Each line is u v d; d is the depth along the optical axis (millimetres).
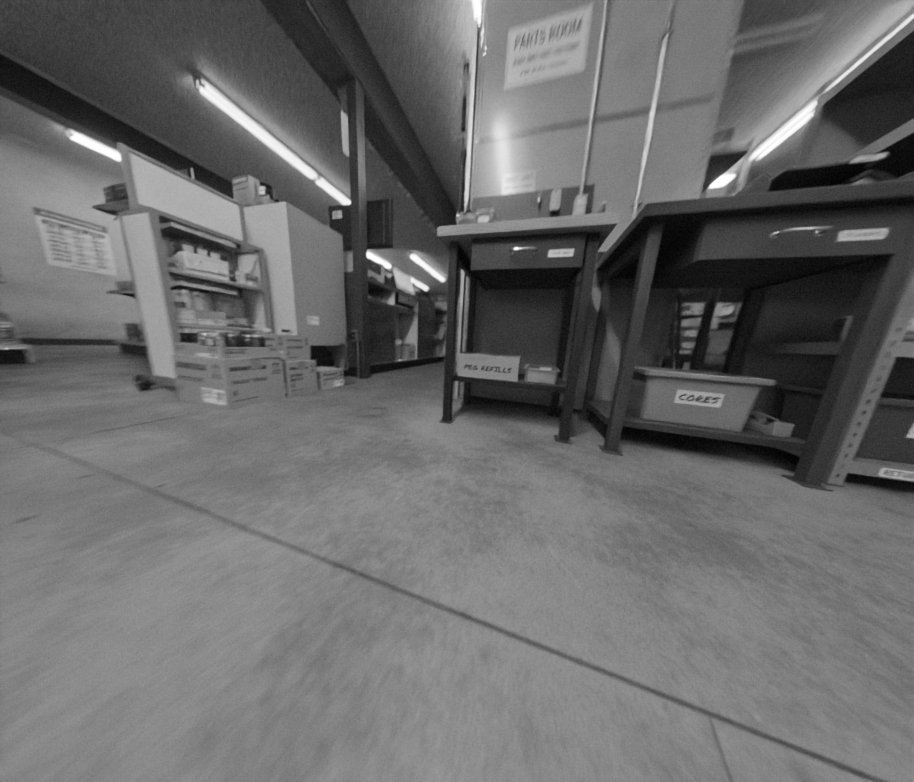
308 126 2513
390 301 2642
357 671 271
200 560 388
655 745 232
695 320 4764
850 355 676
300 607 330
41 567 362
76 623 298
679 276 892
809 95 1931
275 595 343
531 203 1258
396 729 232
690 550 469
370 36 1728
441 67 1896
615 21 1065
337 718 237
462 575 390
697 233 730
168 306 1190
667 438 1095
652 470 784
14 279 2970
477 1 1456
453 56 1818
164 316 1213
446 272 7492
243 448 760
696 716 253
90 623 299
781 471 835
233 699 245
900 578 436
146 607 319
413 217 4248
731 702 265
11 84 2013
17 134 2877
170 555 393
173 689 249
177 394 1307
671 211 691
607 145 1149
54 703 235
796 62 1725
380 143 2254
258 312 1680
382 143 2253
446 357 1068
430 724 237
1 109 2540
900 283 620
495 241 908
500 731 235
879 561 471
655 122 1085
